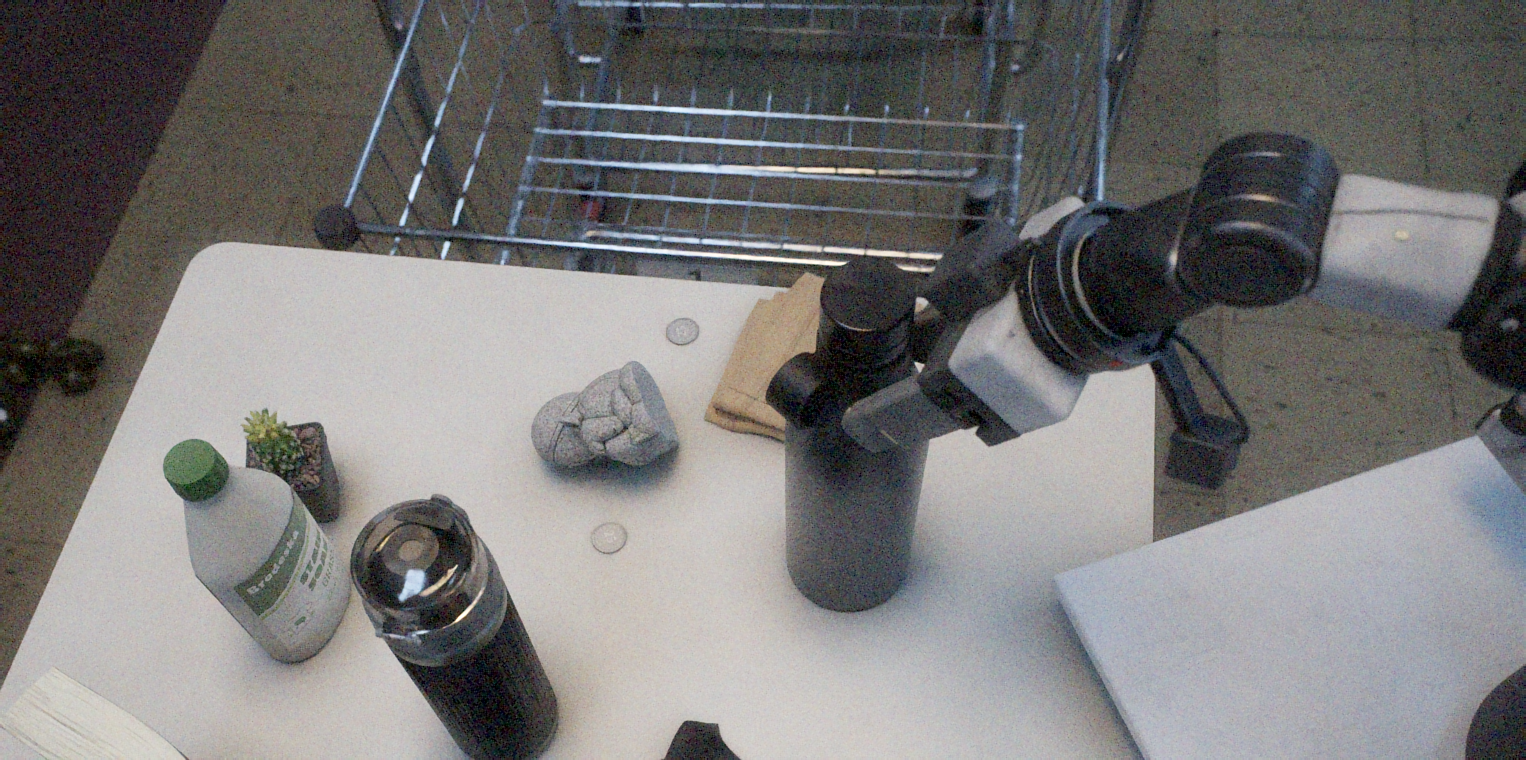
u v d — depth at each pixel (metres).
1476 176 1.994
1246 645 0.762
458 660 0.662
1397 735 0.727
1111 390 0.897
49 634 0.904
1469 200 0.437
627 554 0.881
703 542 0.878
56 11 2.593
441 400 0.961
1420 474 0.801
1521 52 2.098
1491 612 0.754
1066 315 0.514
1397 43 2.140
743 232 1.583
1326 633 0.760
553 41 1.819
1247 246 0.451
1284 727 0.737
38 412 2.107
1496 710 0.695
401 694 0.851
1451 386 1.828
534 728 0.783
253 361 1.000
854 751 0.796
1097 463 0.872
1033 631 0.820
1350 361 1.866
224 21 2.517
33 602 1.934
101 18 2.566
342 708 0.851
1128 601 0.784
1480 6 2.155
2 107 2.474
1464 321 0.445
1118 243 0.500
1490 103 2.058
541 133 1.713
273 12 2.513
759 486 0.894
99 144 2.393
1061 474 0.871
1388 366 1.855
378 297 1.016
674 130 2.241
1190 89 2.146
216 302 1.033
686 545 0.879
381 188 2.257
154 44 2.509
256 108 2.390
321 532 0.842
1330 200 0.457
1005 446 0.886
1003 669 0.810
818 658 0.828
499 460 0.930
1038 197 2.076
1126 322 0.511
